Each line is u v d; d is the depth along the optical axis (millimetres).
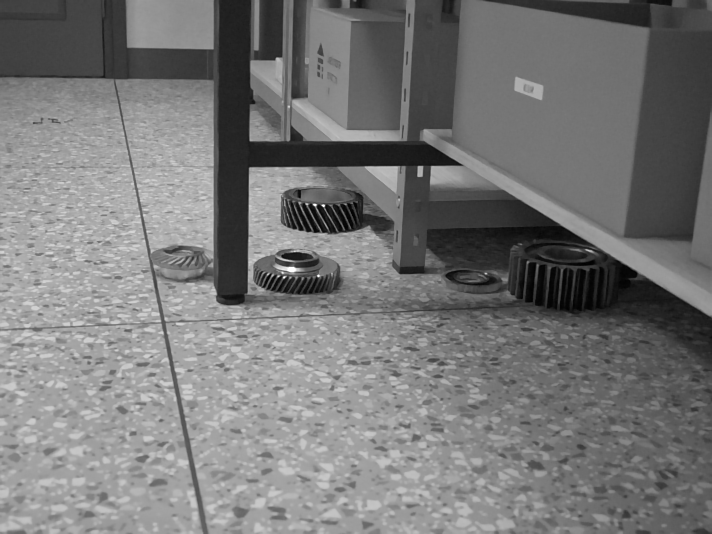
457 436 986
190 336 1203
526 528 833
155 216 1712
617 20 1270
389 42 1864
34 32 3230
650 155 844
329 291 1382
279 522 825
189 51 3367
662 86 828
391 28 1857
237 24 1209
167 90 3132
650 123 835
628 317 1336
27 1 3199
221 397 1046
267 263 1411
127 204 1780
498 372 1141
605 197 888
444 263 1529
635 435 1005
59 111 2675
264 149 1271
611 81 871
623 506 874
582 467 937
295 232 1656
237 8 1203
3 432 952
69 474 883
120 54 3299
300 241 1608
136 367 1109
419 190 1437
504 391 1092
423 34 1372
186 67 3379
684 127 844
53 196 1811
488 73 1139
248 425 988
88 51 3288
